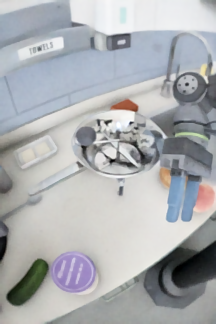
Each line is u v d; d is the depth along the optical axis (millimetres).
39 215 533
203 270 679
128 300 1091
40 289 403
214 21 789
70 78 673
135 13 590
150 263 444
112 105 836
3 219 516
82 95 755
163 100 862
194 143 295
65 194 575
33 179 610
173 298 1034
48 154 653
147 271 1216
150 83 880
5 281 407
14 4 375
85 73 691
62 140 712
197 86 301
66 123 770
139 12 593
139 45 714
